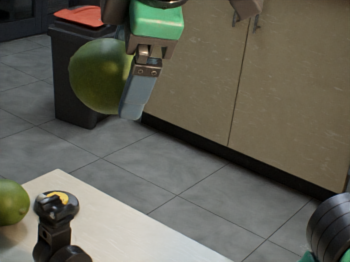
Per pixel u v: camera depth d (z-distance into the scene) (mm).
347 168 2314
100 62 484
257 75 2432
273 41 2350
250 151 2552
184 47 2603
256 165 2626
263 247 2145
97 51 490
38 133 2710
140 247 823
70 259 654
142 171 2522
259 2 436
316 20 2225
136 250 816
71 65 501
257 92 2453
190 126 2702
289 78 2353
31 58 3556
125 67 487
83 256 667
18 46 3715
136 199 2322
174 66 2662
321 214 526
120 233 846
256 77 2437
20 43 3770
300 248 2169
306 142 2386
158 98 2765
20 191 813
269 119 2455
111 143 2714
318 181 2402
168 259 807
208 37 2518
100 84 484
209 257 822
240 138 2563
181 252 824
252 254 2099
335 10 2173
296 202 2456
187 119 2701
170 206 2308
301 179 2515
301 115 2366
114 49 492
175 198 2364
